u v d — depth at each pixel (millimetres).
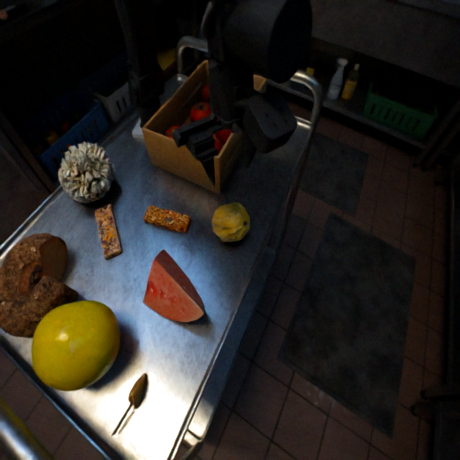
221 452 971
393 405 1055
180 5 2429
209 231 494
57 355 281
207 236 489
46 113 1504
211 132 296
